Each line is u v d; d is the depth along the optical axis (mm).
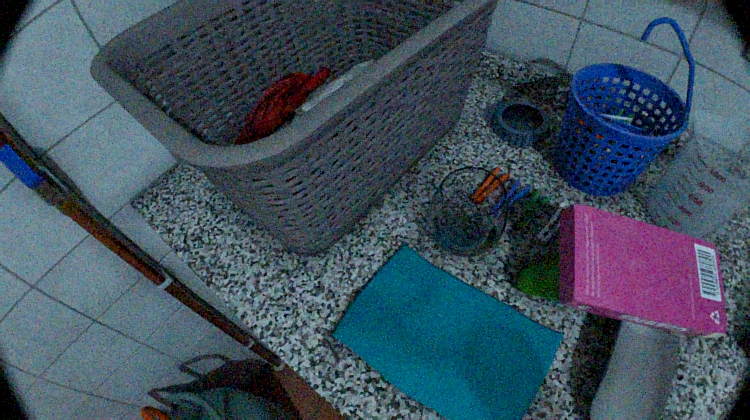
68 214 436
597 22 477
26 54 336
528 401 345
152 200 545
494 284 426
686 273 344
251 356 1126
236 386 1141
